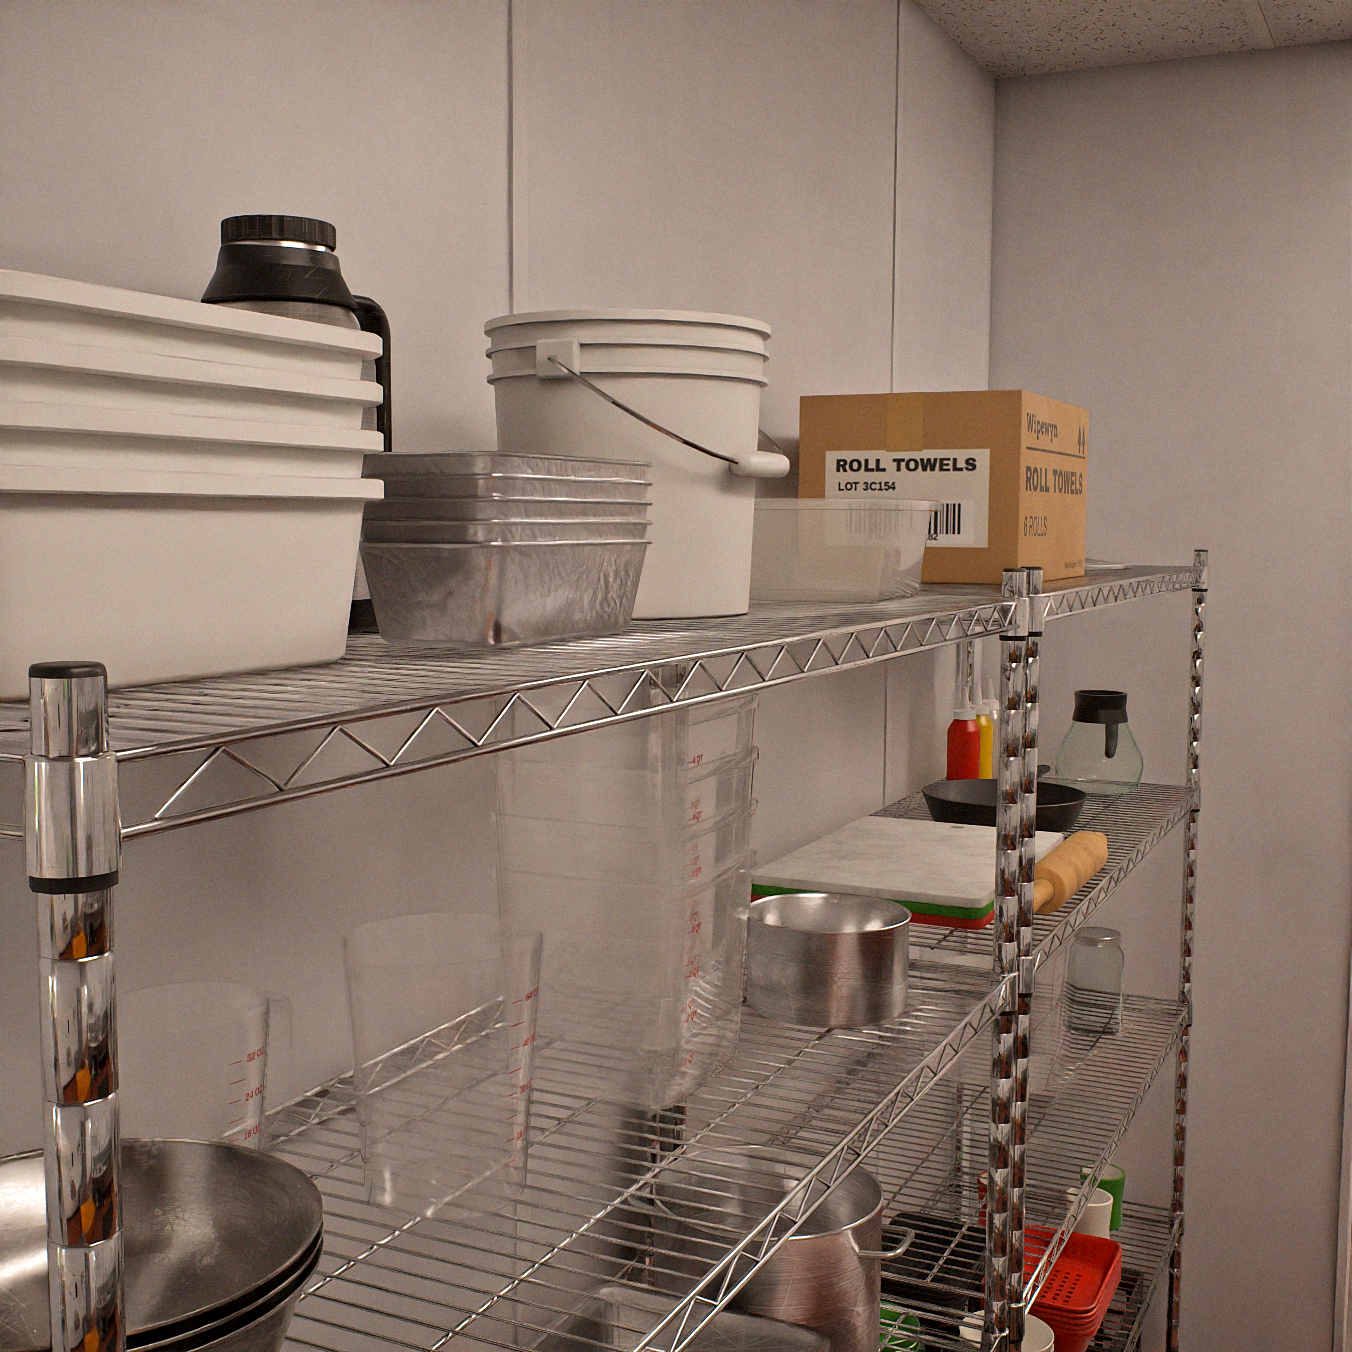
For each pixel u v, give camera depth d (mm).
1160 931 3185
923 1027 3044
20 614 680
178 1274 942
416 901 1519
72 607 704
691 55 1961
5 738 594
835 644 2514
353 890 1430
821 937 1527
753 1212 1864
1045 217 3165
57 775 533
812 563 2117
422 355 1487
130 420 709
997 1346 1766
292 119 1309
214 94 1227
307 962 1377
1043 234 3170
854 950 1529
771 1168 1859
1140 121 3074
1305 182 2959
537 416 1279
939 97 2864
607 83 1777
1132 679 3168
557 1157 1788
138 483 715
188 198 1208
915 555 2055
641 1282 1953
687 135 1962
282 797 632
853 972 1531
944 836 2277
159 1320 921
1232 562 3069
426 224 1483
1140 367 3112
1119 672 3177
